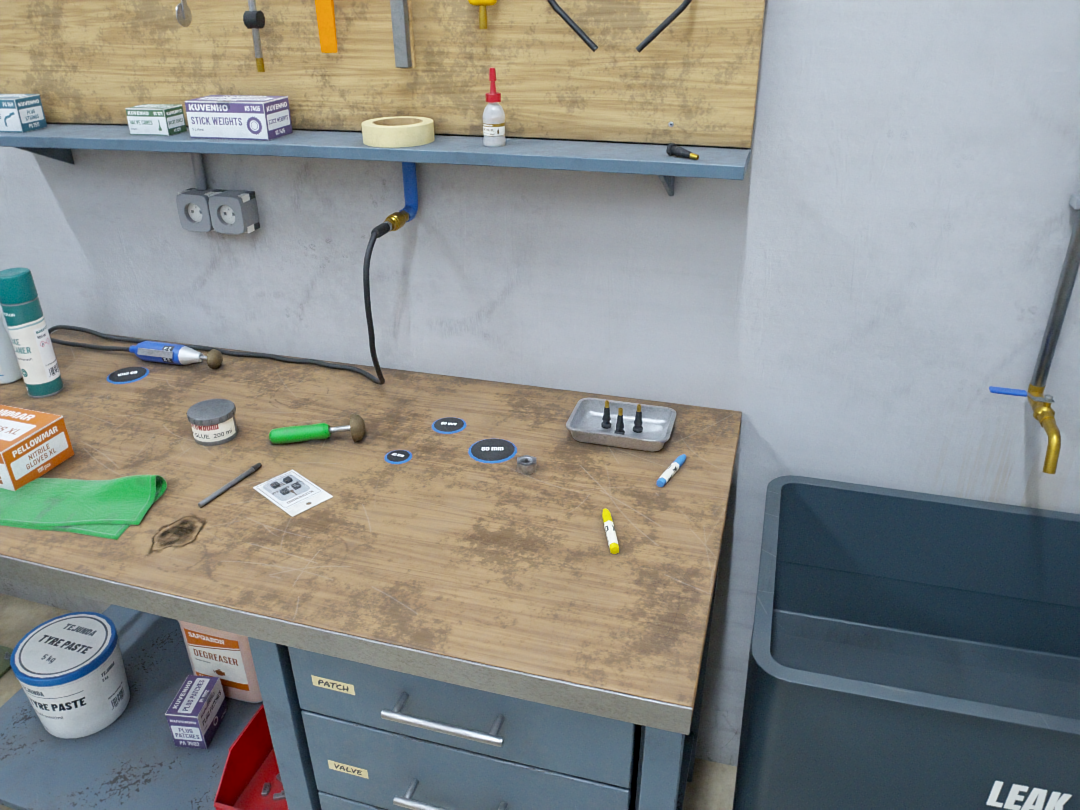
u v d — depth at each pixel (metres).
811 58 1.202
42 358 1.527
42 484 1.279
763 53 1.218
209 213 1.557
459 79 1.312
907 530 1.438
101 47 1.465
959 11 1.122
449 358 1.608
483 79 1.302
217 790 1.534
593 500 1.237
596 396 1.536
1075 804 1.025
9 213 1.761
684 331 1.448
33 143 1.454
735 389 1.469
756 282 1.374
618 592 1.054
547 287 1.484
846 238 1.301
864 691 1.031
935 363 1.348
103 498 1.237
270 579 1.081
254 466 1.313
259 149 1.333
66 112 1.547
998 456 1.386
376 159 1.284
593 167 1.195
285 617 1.016
